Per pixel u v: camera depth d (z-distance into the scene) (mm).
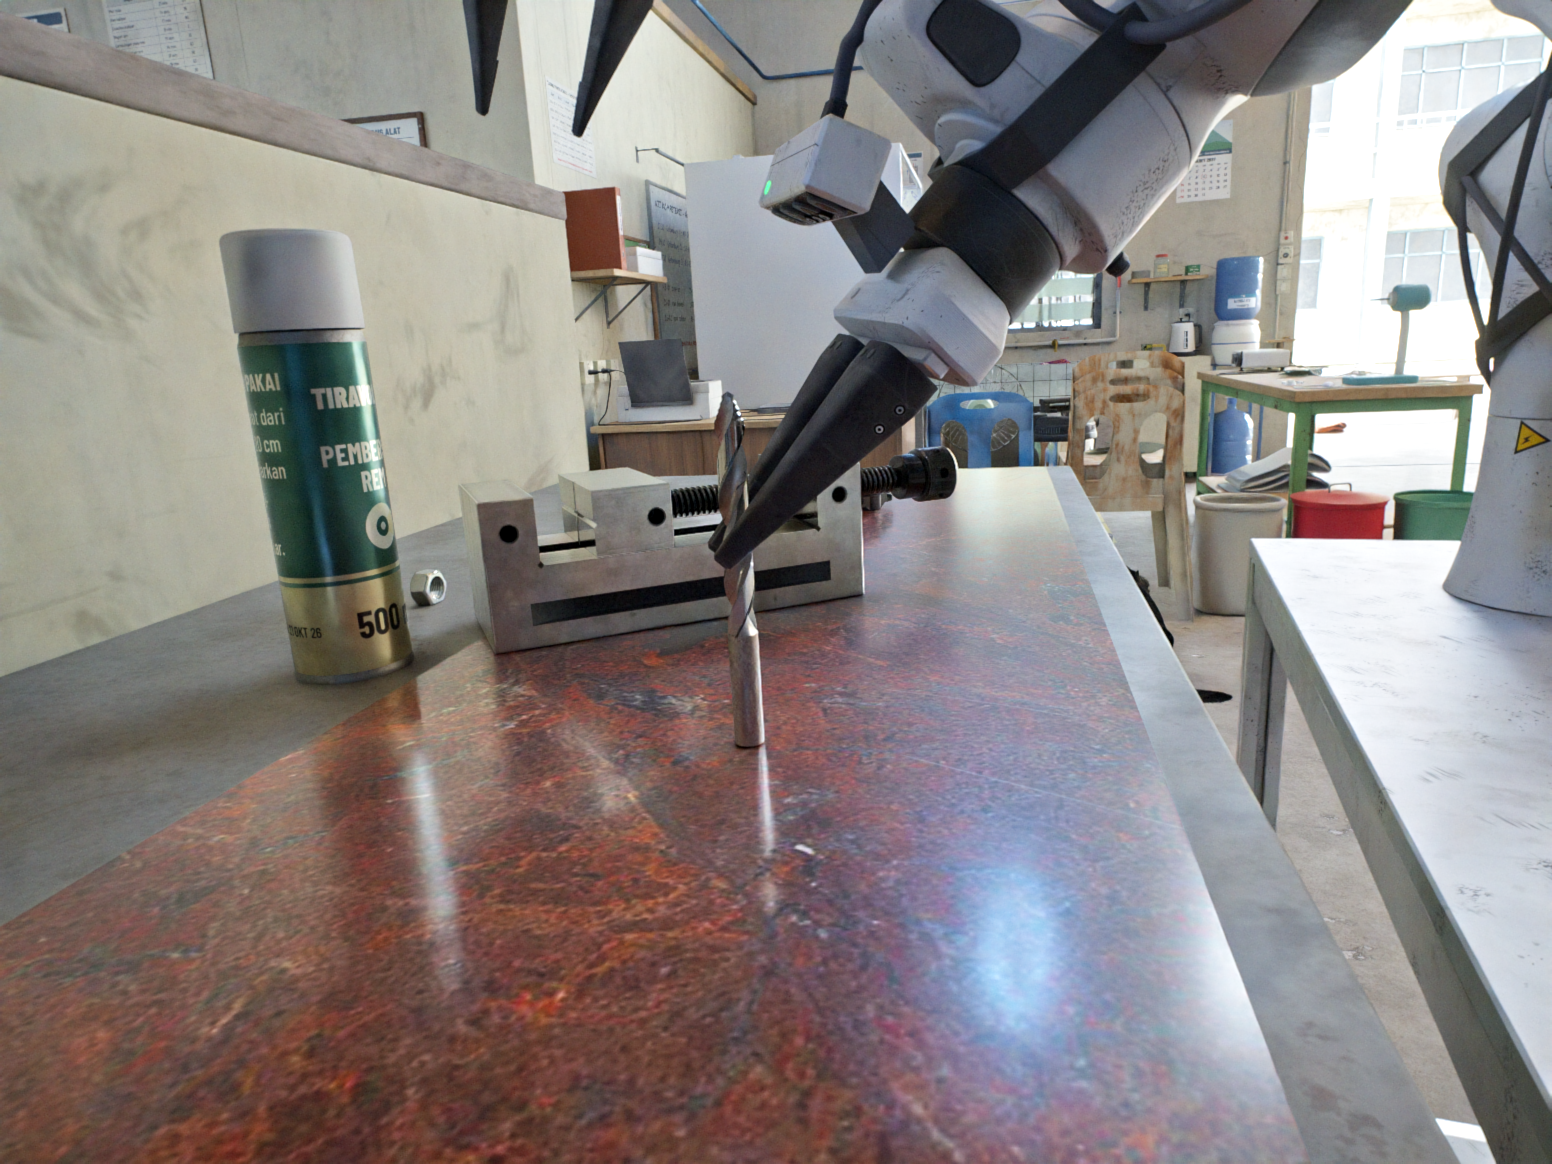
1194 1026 243
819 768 401
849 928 291
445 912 311
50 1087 243
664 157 4897
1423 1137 210
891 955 277
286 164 859
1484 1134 336
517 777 408
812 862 329
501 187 1234
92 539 674
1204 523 3466
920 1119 219
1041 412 4342
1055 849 329
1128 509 3440
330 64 3573
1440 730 535
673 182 5035
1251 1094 220
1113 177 352
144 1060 251
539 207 1337
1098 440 6350
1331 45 295
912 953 277
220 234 786
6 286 616
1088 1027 244
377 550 552
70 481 658
